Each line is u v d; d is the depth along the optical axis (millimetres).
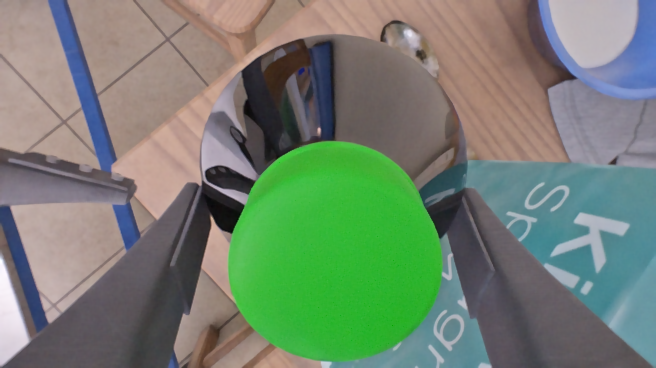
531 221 163
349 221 54
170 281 86
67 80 990
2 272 441
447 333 167
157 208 321
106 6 993
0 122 977
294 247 55
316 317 58
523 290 81
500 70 351
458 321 166
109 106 1006
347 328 59
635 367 70
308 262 55
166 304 83
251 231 55
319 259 55
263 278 56
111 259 1026
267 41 325
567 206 152
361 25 334
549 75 357
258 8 603
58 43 984
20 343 448
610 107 363
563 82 351
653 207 124
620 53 347
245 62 323
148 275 82
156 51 1012
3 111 977
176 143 320
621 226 127
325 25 330
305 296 57
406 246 55
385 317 58
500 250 90
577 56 343
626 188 135
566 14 340
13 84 976
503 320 82
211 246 328
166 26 1012
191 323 1060
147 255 86
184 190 103
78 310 75
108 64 1000
